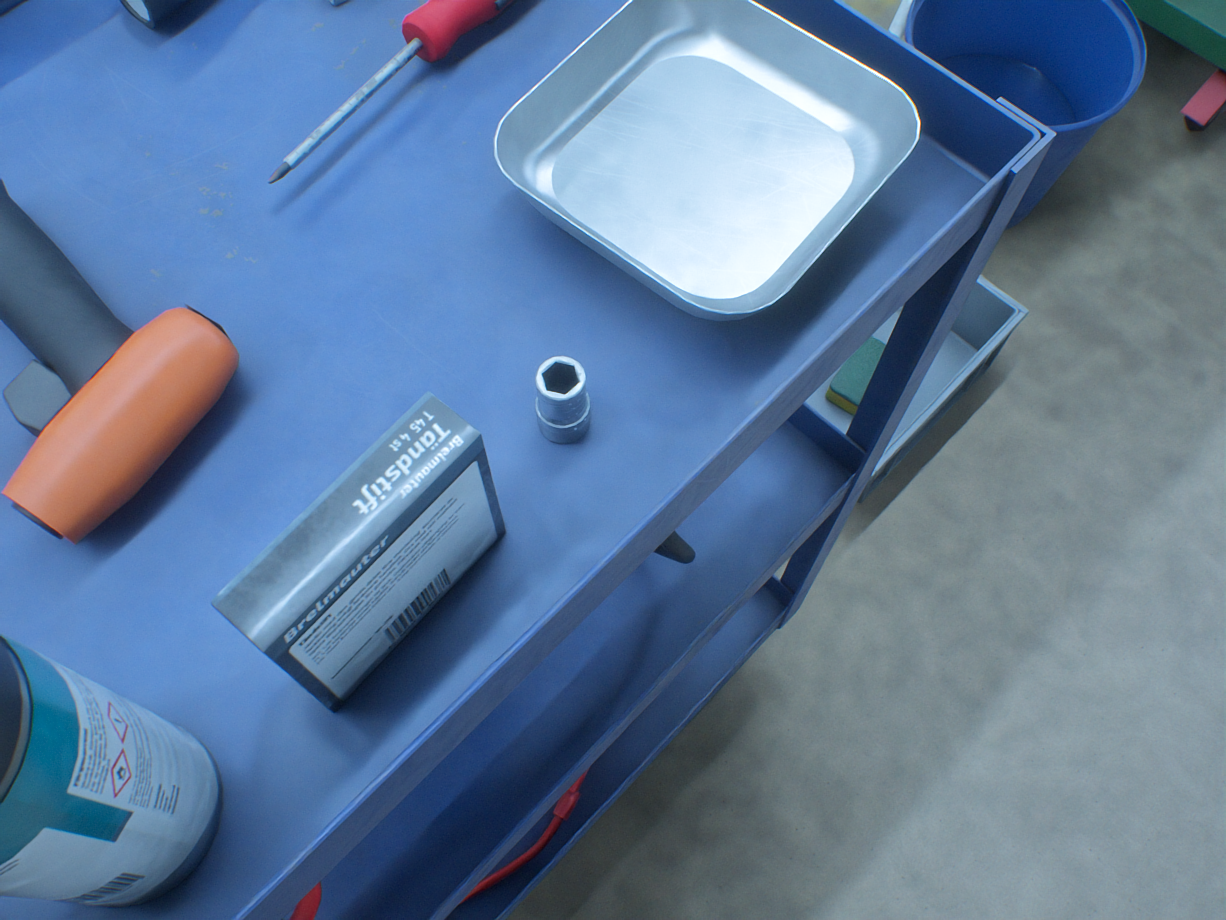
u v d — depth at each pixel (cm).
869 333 47.3
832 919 112.6
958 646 124.6
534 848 101.9
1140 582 127.9
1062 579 128.0
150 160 51.7
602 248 45.9
